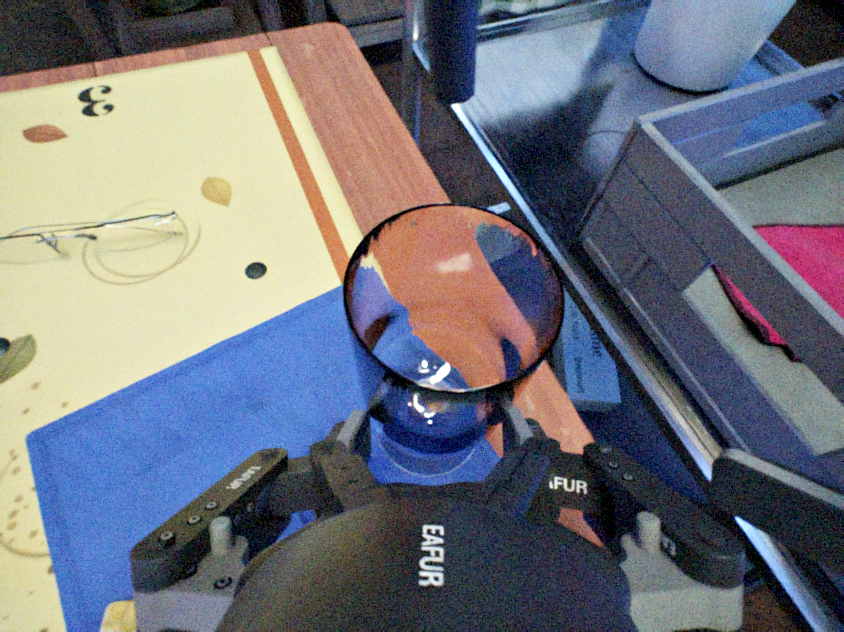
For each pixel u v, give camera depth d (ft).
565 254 1.184
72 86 1.392
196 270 1.099
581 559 0.233
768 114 1.559
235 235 1.156
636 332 1.119
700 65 1.512
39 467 0.866
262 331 1.026
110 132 1.308
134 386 0.949
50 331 1.003
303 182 1.256
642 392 1.040
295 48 1.551
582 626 0.176
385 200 1.242
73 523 0.823
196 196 1.211
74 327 1.011
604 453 0.475
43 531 0.819
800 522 0.441
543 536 0.229
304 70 1.496
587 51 1.689
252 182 1.246
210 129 1.337
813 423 0.994
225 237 1.151
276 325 1.036
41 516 0.826
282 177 1.261
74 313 1.027
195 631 0.330
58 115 1.329
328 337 1.025
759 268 0.770
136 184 1.220
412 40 1.638
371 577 0.180
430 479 0.890
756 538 0.880
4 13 5.700
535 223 1.238
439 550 0.194
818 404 1.016
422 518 0.218
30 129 1.295
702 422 1.016
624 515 0.408
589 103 1.543
